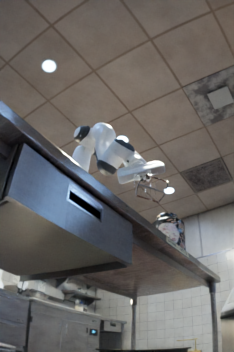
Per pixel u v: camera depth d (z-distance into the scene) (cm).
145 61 230.6
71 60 230.3
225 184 380.5
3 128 61.3
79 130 154.4
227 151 323.6
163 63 231.3
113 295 460.0
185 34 205.1
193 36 206.0
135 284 170.9
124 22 199.2
